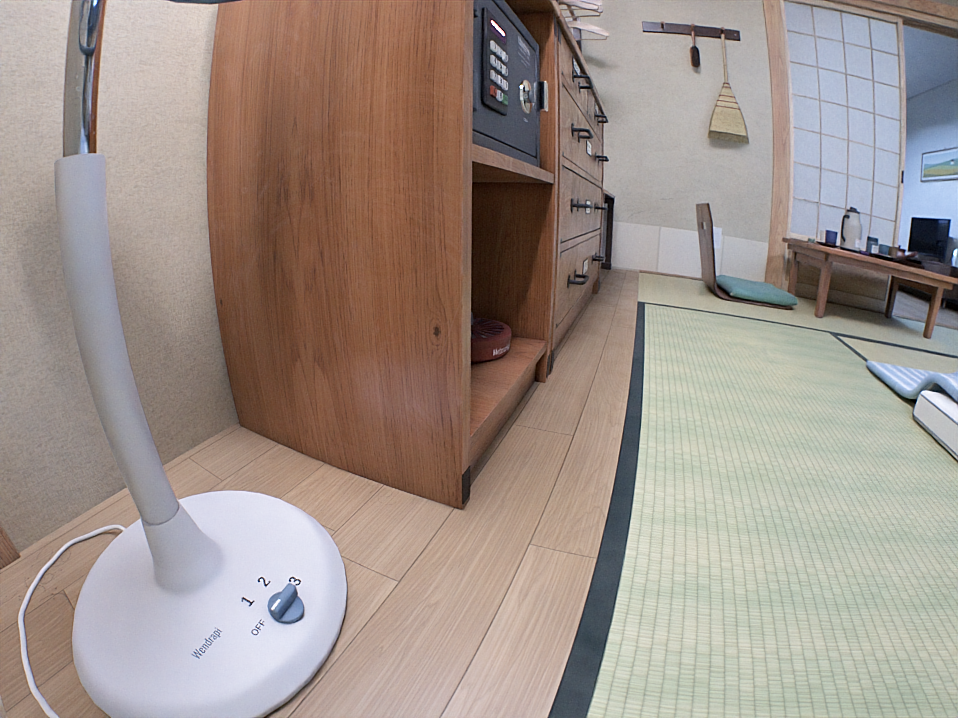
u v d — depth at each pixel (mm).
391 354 435
